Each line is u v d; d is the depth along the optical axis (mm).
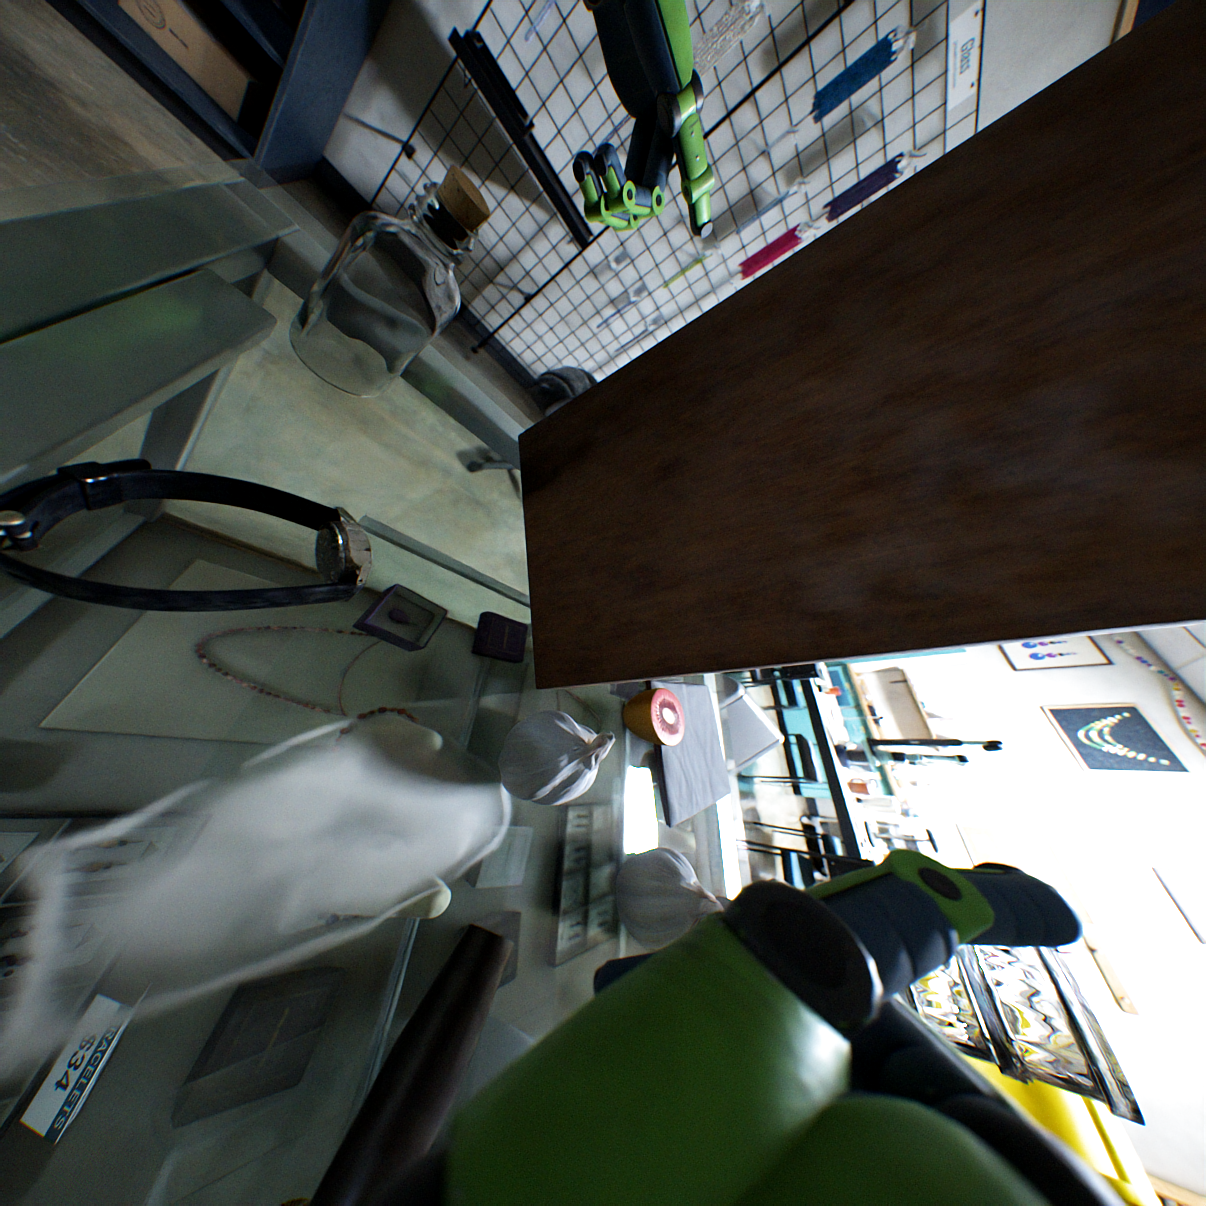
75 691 351
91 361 118
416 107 1291
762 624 144
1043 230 120
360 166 1427
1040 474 108
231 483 113
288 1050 364
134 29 997
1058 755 3276
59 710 341
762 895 64
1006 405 116
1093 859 2901
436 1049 104
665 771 274
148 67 1011
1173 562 91
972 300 127
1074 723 3311
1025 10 1069
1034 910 75
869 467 134
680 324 1859
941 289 133
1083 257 113
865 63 1093
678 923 179
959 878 78
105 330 123
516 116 1127
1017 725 3514
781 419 158
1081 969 2690
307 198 1408
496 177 1433
